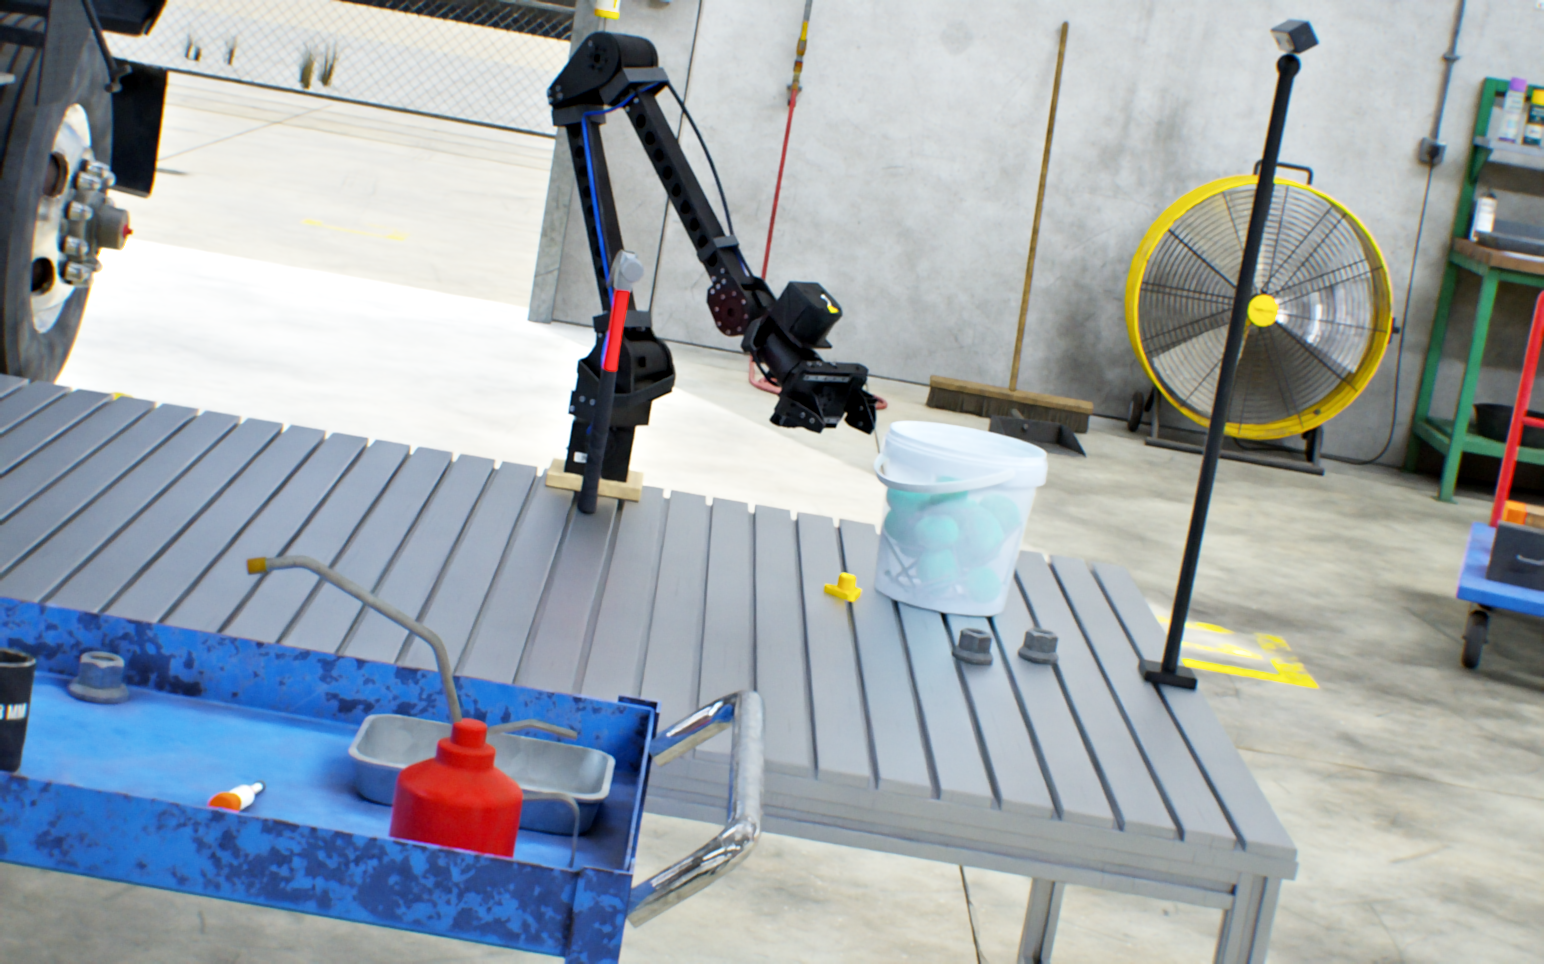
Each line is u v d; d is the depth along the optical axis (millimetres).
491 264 12919
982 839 2789
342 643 2946
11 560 3010
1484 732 7088
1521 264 10646
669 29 11235
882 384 11301
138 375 8684
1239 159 11294
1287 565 8904
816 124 11289
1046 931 4095
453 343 10410
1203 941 5066
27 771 2138
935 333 11416
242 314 10218
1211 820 2826
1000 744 2973
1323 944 5170
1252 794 2951
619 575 3442
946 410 10907
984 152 11300
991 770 2882
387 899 1953
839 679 3126
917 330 11415
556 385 9877
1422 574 9168
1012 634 3499
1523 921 5533
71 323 8068
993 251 11362
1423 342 11402
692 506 3944
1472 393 10755
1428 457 11476
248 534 3316
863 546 3877
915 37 11231
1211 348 10993
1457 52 11219
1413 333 11397
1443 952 5248
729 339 11429
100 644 2387
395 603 3115
